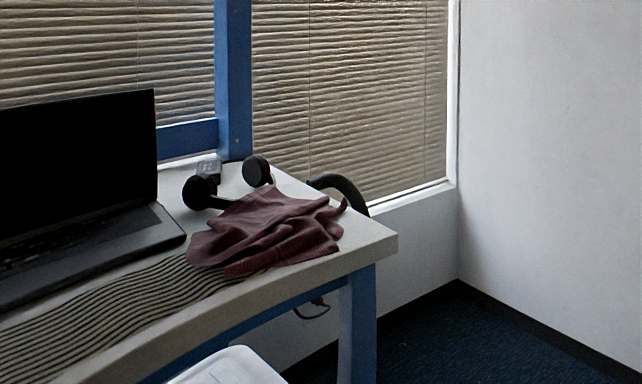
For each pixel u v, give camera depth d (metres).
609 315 1.712
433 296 2.073
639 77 1.633
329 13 1.766
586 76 1.757
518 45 1.944
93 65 1.312
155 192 1.096
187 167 1.311
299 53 1.694
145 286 0.836
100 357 0.723
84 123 1.062
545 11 1.863
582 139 1.770
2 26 1.234
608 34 1.701
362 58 1.860
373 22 1.895
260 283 0.819
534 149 1.902
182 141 1.333
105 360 0.717
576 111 1.784
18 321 0.829
